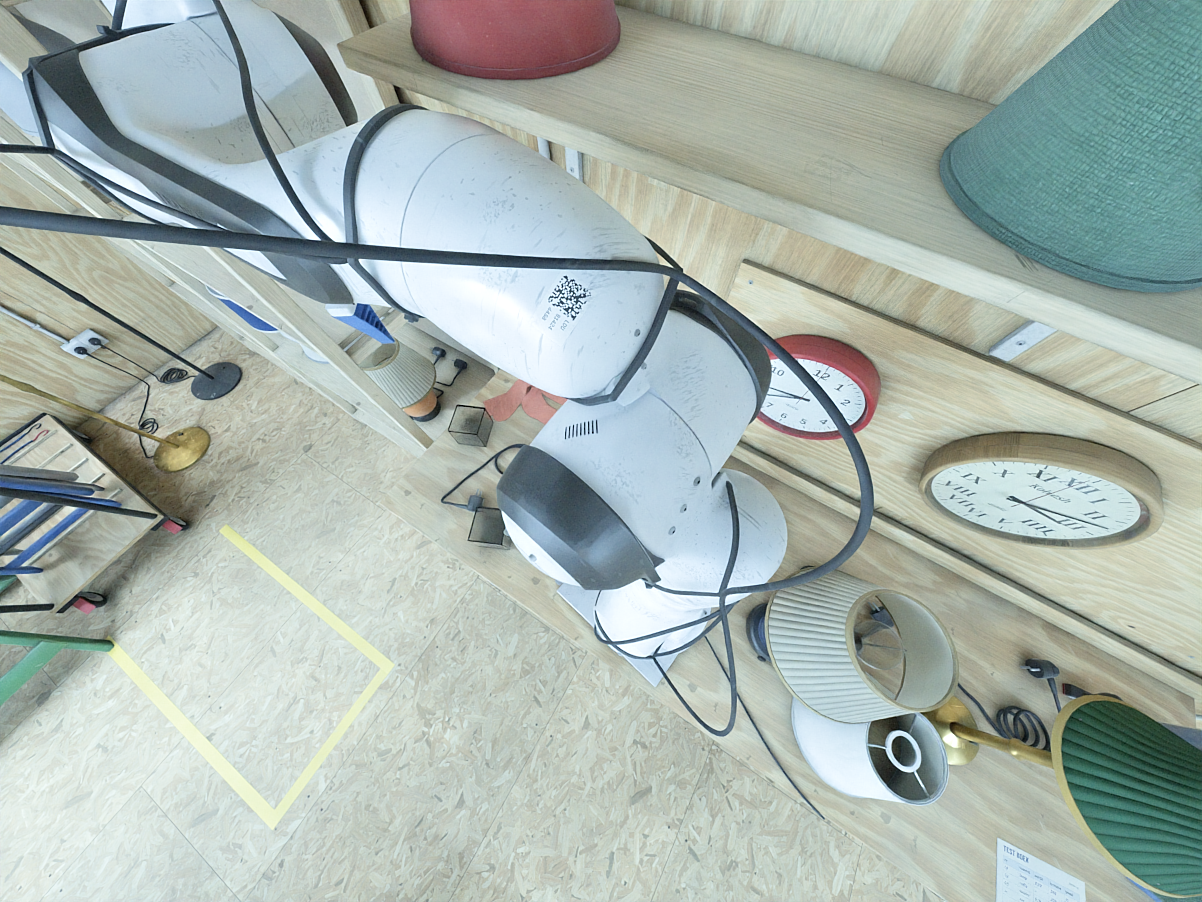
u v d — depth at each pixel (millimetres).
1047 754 544
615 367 179
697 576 249
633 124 283
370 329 490
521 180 155
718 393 216
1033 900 618
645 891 1228
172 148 200
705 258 580
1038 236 218
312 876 1226
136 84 216
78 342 1770
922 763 633
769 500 259
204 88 231
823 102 305
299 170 178
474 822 1295
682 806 1325
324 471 1854
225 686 1453
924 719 597
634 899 1219
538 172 160
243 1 245
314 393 2052
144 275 1883
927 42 307
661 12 381
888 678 758
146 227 85
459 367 1369
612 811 1315
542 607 805
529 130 304
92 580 1611
